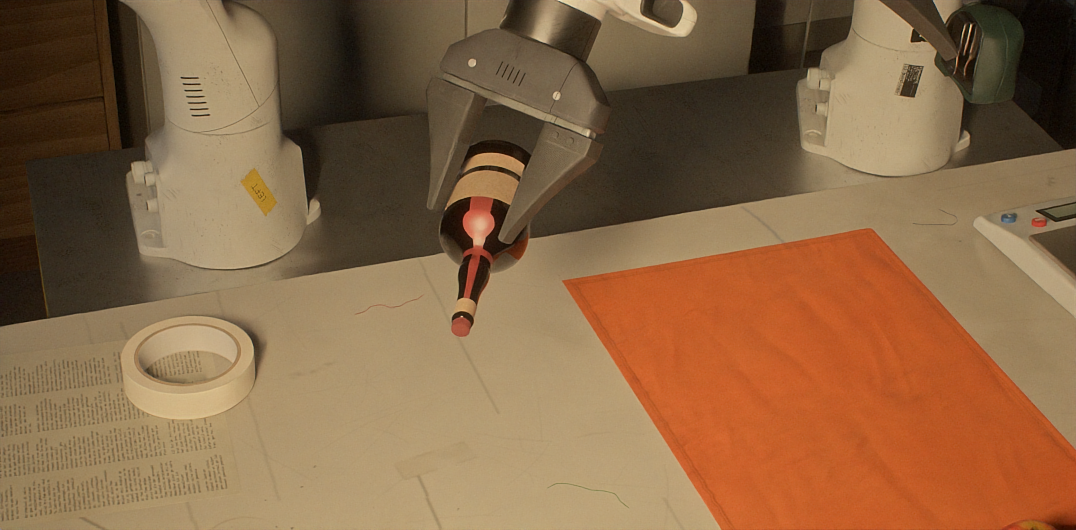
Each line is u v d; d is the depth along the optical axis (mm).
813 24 3907
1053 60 3938
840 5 3911
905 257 1638
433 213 1881
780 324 1546
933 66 1915
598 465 1390
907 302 1578
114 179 1919
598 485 1371
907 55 1902
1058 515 1355
